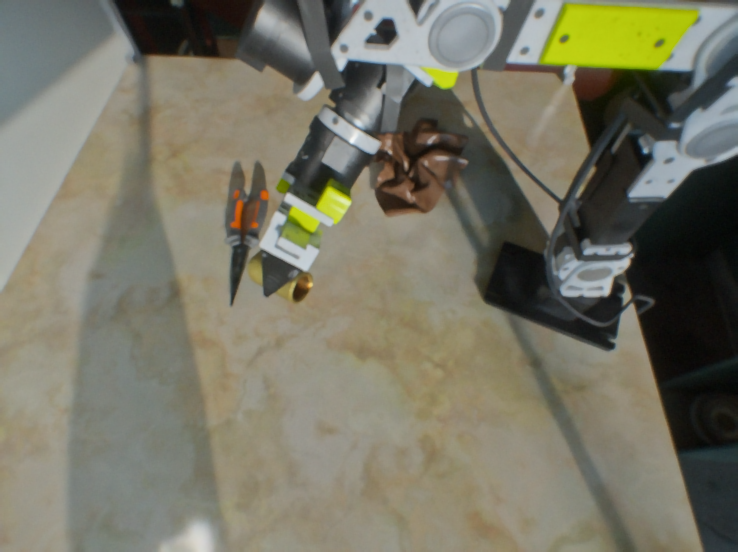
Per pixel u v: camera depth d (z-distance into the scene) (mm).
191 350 618
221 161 806
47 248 705
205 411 575
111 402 580
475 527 509
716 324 1608
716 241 1626
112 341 624
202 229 726
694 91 284
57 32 746
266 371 603
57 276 679
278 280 330
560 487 531
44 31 718
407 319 645
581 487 531
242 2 1551
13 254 682
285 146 827
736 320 1617
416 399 585
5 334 629
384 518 513
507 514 516
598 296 583
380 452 550
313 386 593
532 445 556
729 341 1574
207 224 732
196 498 523
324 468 540
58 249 704
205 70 944
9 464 541
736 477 1345
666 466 544
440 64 269
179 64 954
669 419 1381
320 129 321
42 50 716
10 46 656
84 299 658
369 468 541
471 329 637
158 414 573
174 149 821
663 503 523
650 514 517
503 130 853
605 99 2256
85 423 566
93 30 836
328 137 319
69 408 576
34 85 704
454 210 750
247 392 588
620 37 252
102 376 598
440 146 751
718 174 1308
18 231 689
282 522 511
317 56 263
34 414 572
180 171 793
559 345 625
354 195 766
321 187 337
